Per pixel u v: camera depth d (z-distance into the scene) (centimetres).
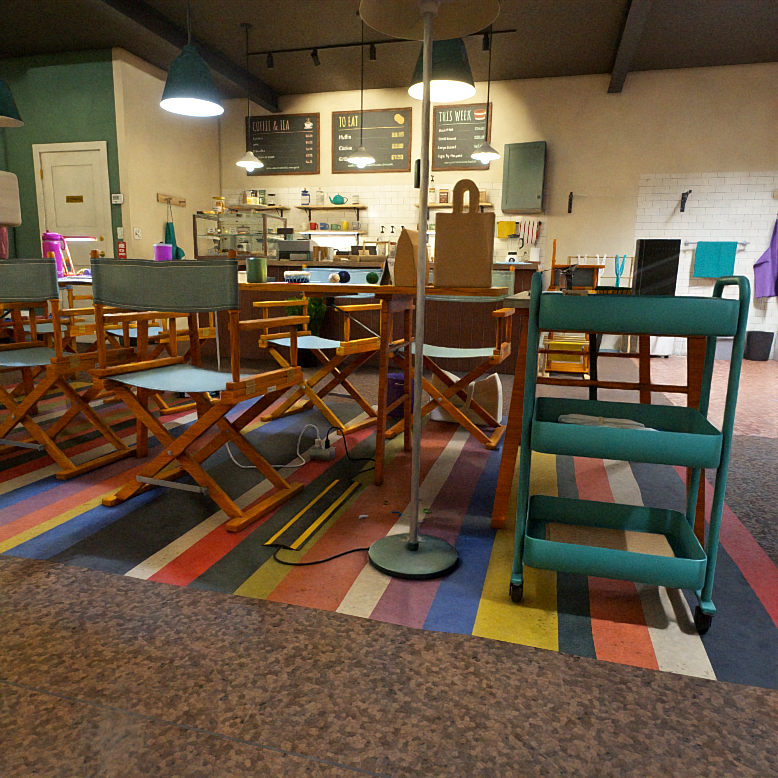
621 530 160.5
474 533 186.7
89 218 633.3
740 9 482.0
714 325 121.3
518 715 109.0
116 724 105.0
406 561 161.9
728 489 231.4
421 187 149.9
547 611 143.4
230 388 176.4
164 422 317.9
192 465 192.9
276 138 745.3
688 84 617.2
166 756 98.2
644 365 265.1
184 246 711.7
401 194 716.7
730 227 629.4
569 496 220.4
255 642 129.2
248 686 115.3
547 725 106.7
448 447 281.3
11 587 149.6
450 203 681.6
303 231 735.2
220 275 173.9
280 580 155.6
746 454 279.5
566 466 256.0
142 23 497.8
